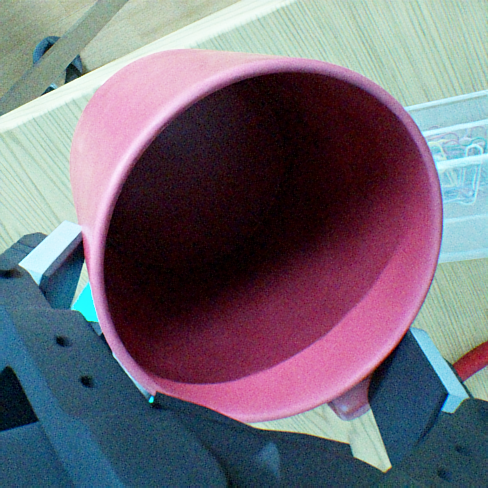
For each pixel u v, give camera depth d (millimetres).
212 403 126
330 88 138
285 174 214
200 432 73
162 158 210
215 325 170
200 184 213
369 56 235
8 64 1455
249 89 212
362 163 156
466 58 215
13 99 740
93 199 123
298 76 146
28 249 130
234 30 257
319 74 116
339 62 243
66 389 66
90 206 125
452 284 286
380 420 122
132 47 1258
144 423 59
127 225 211
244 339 160
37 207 405
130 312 152
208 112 210
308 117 181
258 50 258
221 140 212
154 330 154
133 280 186
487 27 204
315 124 178
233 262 210
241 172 215
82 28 865
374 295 142
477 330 297
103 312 115
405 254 136
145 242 213
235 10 268
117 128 134
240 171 214
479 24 205
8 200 416
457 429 75
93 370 72
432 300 299
